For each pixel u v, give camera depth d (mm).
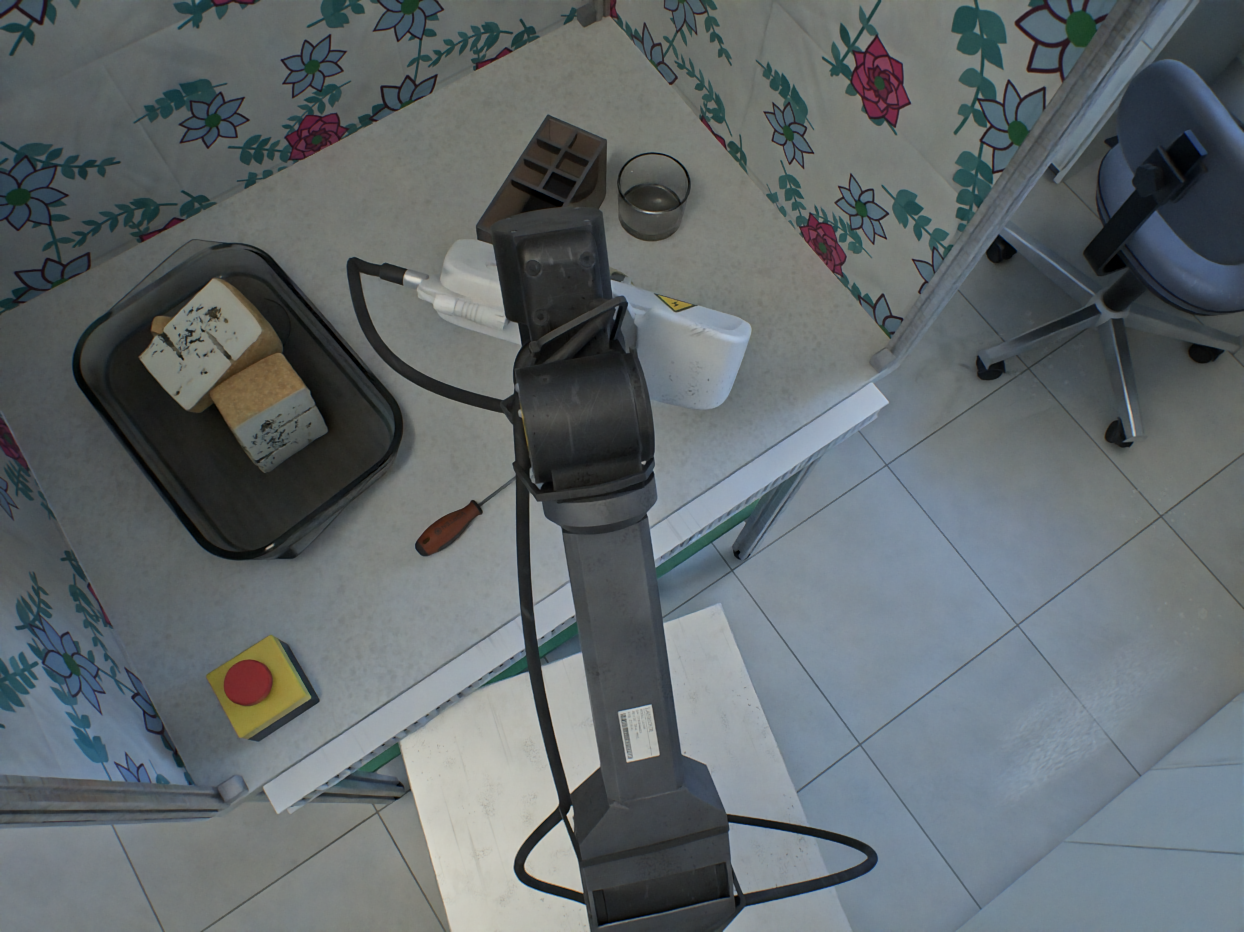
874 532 1911
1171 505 1948
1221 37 1991
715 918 541
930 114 819
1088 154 2143
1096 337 2074
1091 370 2047
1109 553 1910
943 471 1959
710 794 513
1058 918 1403
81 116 905
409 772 948
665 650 479
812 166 1011
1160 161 1394
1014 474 1961
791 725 1780
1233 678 1832
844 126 928
